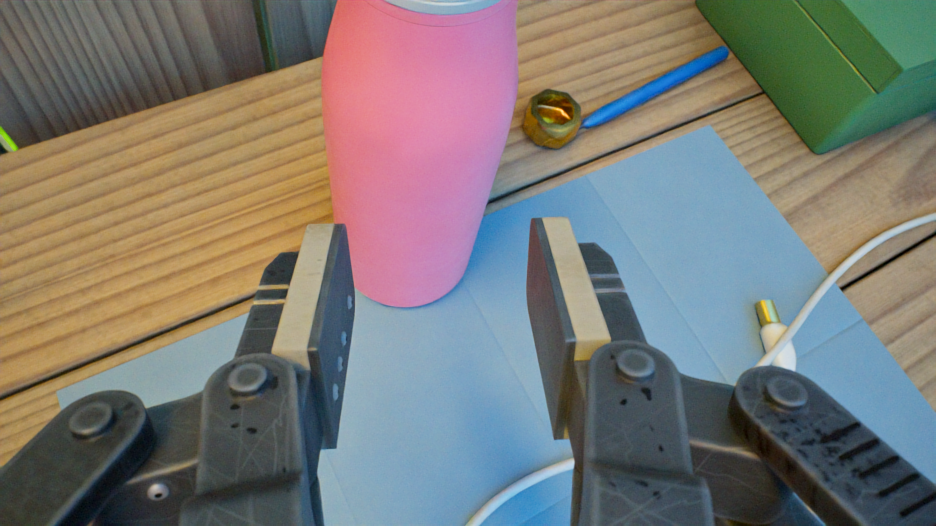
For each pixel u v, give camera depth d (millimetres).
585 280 104
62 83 372
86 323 313
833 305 371
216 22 389
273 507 64
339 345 110
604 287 109
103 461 74
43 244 328
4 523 67
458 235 276
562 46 438
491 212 371
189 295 326
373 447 304
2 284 316
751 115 431
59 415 80
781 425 78
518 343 336
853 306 373
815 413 79
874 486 71
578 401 92
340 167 240
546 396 111
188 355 312
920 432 342
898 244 398
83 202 342
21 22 328
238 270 336
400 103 197
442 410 316
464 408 317
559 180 387
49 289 318
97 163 353
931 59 353
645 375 83
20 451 75
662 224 382
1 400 293
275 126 379
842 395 346
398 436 307
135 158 358
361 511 290
